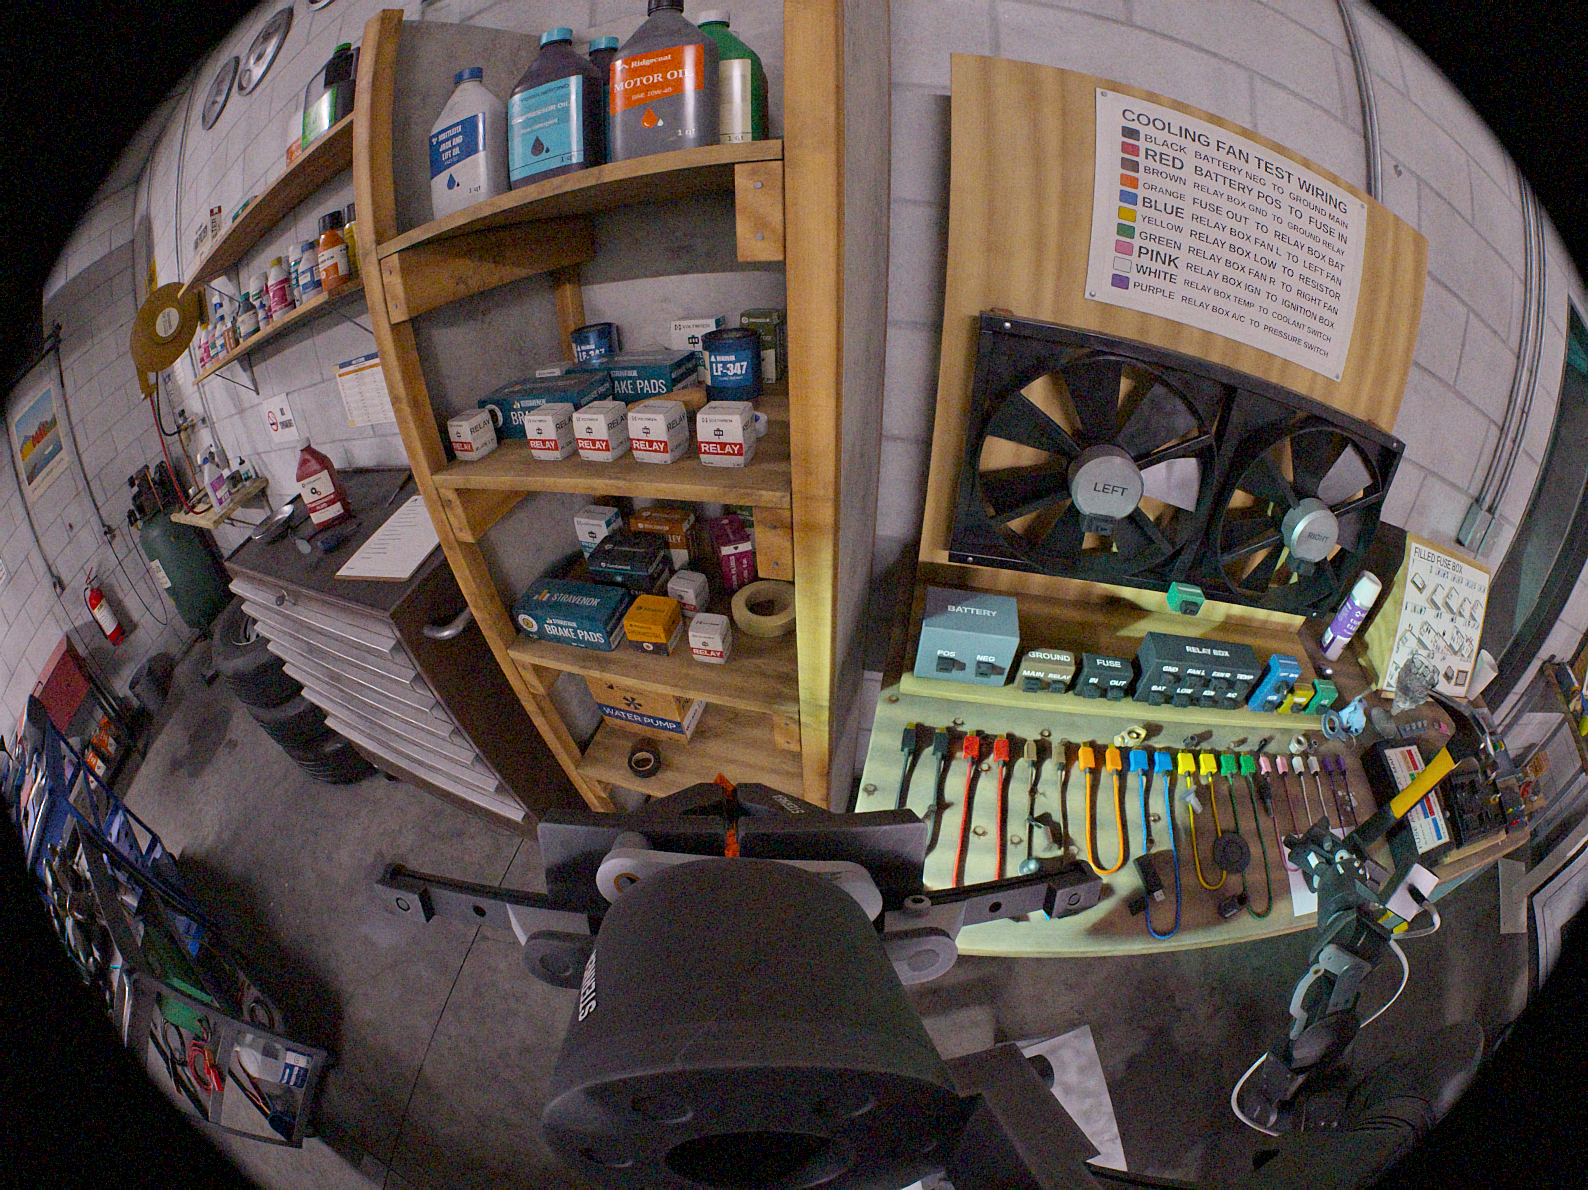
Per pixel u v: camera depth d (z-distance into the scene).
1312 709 0.606
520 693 0.857
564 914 0.097
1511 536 0.485
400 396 0.495
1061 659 0.670
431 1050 0.764
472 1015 0.893
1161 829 0.530
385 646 0.683
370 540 0.827
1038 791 0.587
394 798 1.401
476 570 0.690
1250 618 0.773
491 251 0.509
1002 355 0.584
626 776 1.006
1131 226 0.459
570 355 0.824
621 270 0.743
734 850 0.205
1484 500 0.484
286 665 1.036
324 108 0.318
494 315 0.631
